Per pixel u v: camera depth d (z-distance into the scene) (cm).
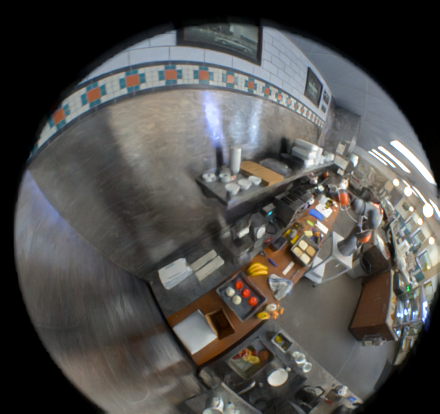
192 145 46.8
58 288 10.6
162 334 57.2
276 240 115.1
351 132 85.6
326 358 89.6
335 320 128.2
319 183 136.0
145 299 70.1
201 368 53.4
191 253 111.2
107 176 30.0
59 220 18.0
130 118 21.1
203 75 20.2
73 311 12.8
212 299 88.4
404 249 71.0
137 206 49.6
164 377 26.4
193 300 87.1
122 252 58.0
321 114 72.8
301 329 130.8
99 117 12.2
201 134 44.8
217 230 114.9
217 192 52.8
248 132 57.8
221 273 102.0
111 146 23.7
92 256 36.8
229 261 108.9
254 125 55.4
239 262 108.5
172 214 69.0
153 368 26.8
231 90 31.3
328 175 173.4
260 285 95.7
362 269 141.5
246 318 71.8
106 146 22.1
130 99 15.1
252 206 126.6
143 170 40.5
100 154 22.2
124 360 18.6
